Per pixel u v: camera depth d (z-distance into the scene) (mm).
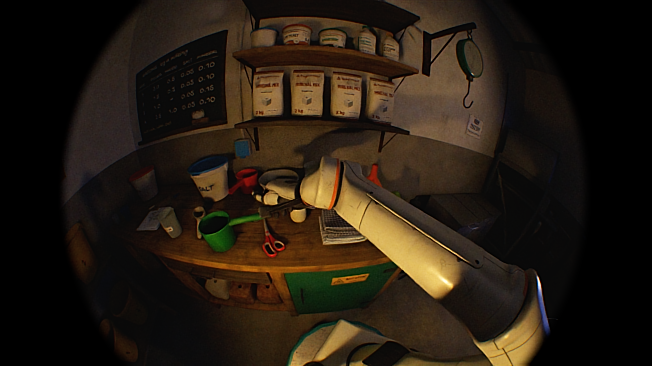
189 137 697
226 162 680
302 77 552
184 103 567
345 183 195
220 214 491
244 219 471
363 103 759
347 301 752
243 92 642
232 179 900
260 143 811
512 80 527
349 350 347
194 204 655
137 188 523
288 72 627
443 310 832
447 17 368
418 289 1069
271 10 358
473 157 1039
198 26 327
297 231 581
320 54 454
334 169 214
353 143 883
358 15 412
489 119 825
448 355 460
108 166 315
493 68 528
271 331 767
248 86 630
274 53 419
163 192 717
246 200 732
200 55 442
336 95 592
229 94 630
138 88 359
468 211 890
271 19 434
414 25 470
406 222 126
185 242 441
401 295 1043
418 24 460
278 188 344
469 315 56
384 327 815
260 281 517
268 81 524
